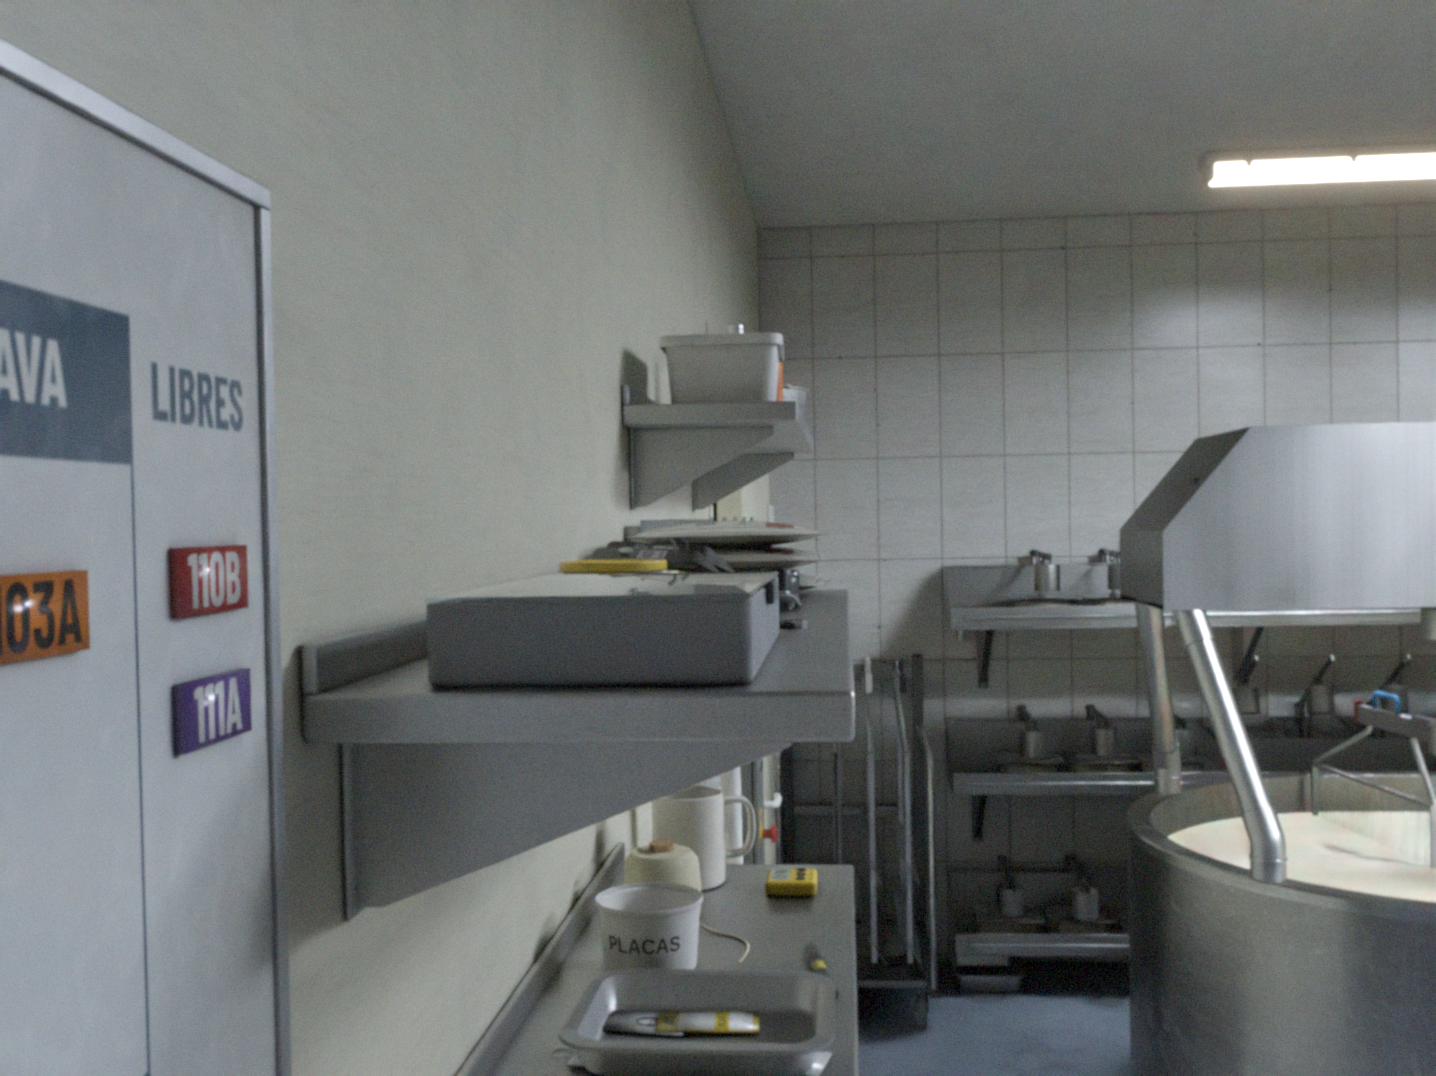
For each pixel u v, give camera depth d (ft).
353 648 2.813
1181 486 11.761
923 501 17.207
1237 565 11.067
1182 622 11.128
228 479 2.217
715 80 11.446
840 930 5.099
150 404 1.971
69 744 1.751
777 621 3.590
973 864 17.245
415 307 3.384
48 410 1.717
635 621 2.634
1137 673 17.001
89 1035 1.785
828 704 2.520
